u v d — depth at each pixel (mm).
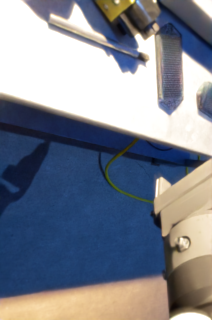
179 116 433
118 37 348
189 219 236
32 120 879
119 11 307
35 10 282
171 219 285
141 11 300
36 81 289
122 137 1110
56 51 299
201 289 185
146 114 389
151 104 393
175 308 200
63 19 291
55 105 305
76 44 313
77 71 317
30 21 280
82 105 325
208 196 262
